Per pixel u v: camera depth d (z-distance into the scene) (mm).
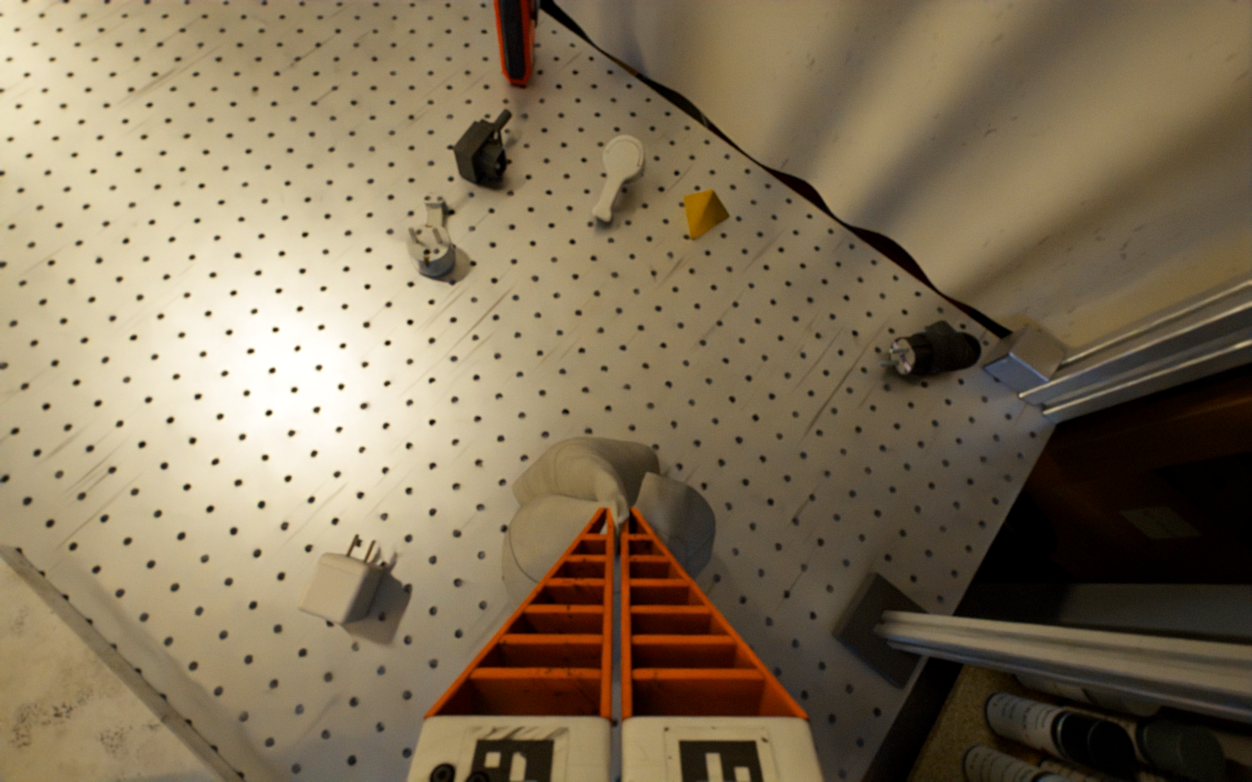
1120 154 375
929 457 499
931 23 401
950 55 400
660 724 104
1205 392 602
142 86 536
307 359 473
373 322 488
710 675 113
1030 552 1221
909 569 468
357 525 438
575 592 137
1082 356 480
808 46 455
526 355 492
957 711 940
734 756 99
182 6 568
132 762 365
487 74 579
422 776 96
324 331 482
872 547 471
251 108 541
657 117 583
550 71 588
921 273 889
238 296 484
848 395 510
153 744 369
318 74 564
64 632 383
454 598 429
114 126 521
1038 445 513
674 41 546
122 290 476
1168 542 1011
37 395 444
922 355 487
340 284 496
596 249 530
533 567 229
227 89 544
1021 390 520
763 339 519
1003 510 491
